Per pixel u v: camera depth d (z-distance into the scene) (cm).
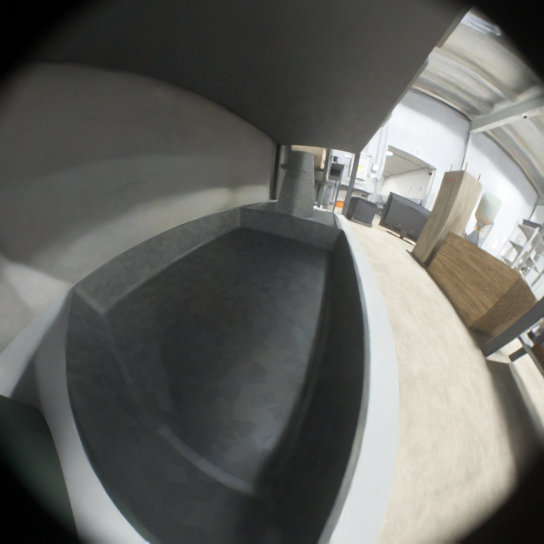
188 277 17.5
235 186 62.1
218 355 9.6
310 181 46.0
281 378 8.5
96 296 7.7
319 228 27.7
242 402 6.6
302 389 7.7
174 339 9.8
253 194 81.0
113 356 5.4
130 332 8.6
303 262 23.5
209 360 9.1
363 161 223.5
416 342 22.8
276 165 84.0
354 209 152.4
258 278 18.9
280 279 19.1
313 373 8.8
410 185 295.8
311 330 12.6
